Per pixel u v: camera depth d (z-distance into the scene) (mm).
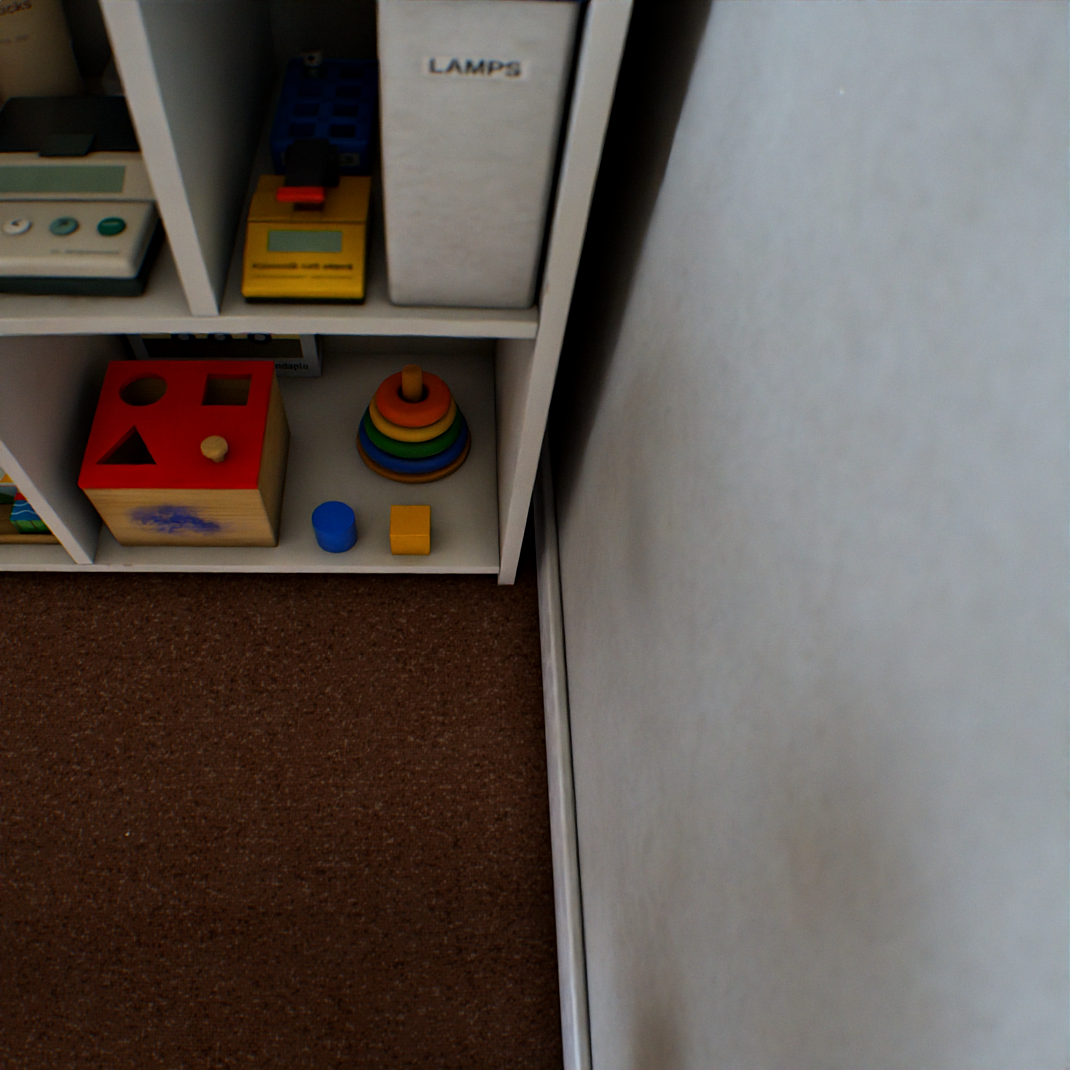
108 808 799
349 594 931
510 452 799
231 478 786
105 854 779
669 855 454
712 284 390
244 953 751
